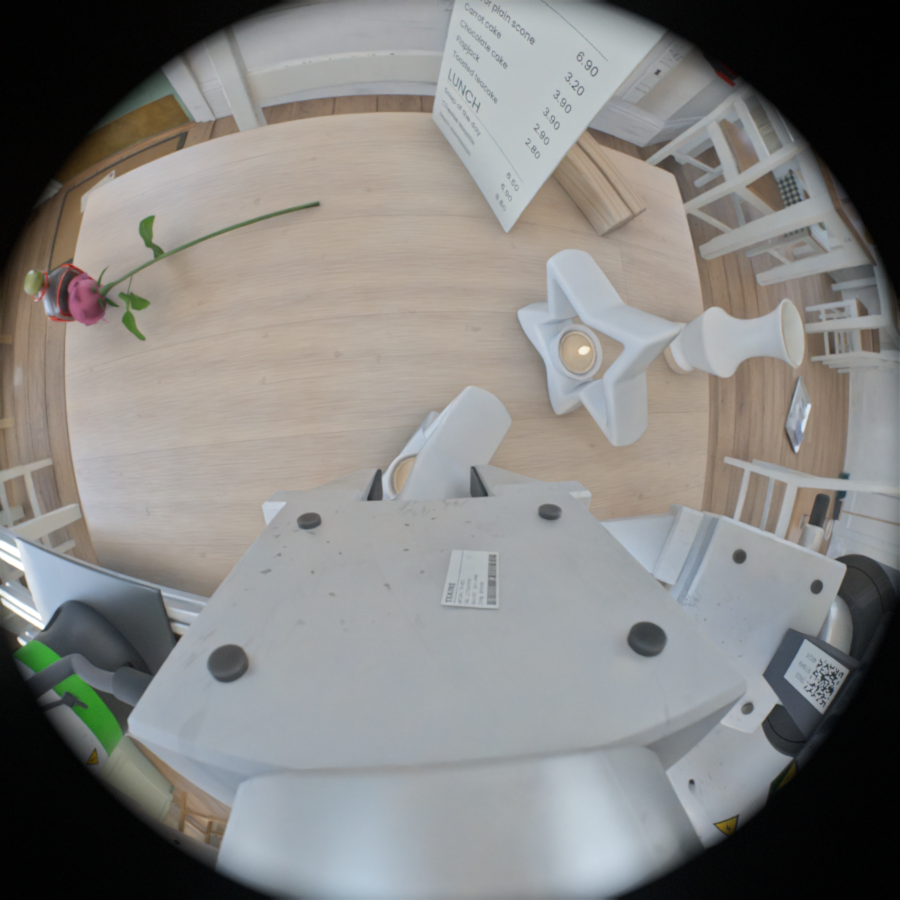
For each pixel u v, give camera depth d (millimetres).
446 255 221
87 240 153
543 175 148
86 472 191
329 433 228
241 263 196
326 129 184
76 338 170
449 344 233
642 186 235
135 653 184
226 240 190
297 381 219
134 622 184
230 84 172
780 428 1331
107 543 203
